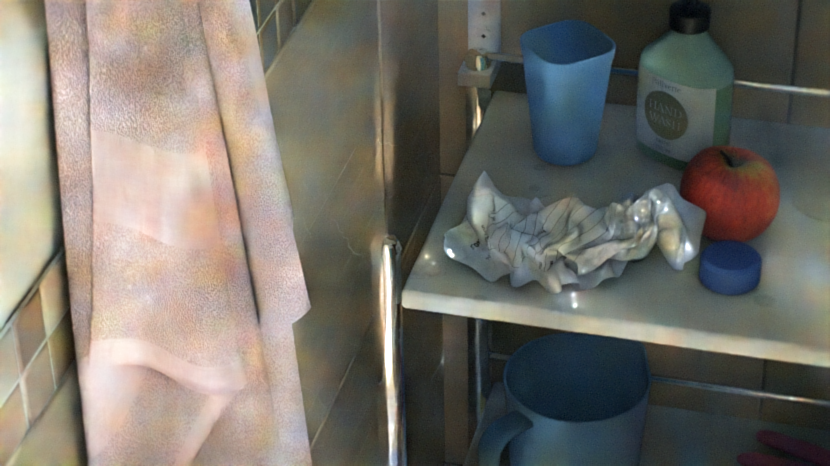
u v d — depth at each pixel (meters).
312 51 1.343
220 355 0.961
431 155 1.726
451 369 1.891
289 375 1.087
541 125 1.565
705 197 1.460
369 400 1.622
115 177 0.902
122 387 0.958
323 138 1.395
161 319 0.943
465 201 1.546
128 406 0.965
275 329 1.008
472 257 1.474
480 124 1.642
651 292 1.441
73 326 0.941
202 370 0.957
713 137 1.551
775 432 1.759
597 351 1.681
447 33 1.692
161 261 0.926
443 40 1.697
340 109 1.428
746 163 1.468
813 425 1.817
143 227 0.916
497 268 1.452
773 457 1.730
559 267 1.431
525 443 1.619
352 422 1.578
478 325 1.809
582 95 1.540
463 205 1.541
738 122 1.634
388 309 1.458
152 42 0.876
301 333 1.404
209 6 0.931
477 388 1.849
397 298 1.456
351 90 1.450
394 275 1.444
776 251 1.480
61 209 0.968
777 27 1.609
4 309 0.919
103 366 0.942
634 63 1.661
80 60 0.881
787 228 1.505
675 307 1.425
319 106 1.375
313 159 1.378
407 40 1.591
